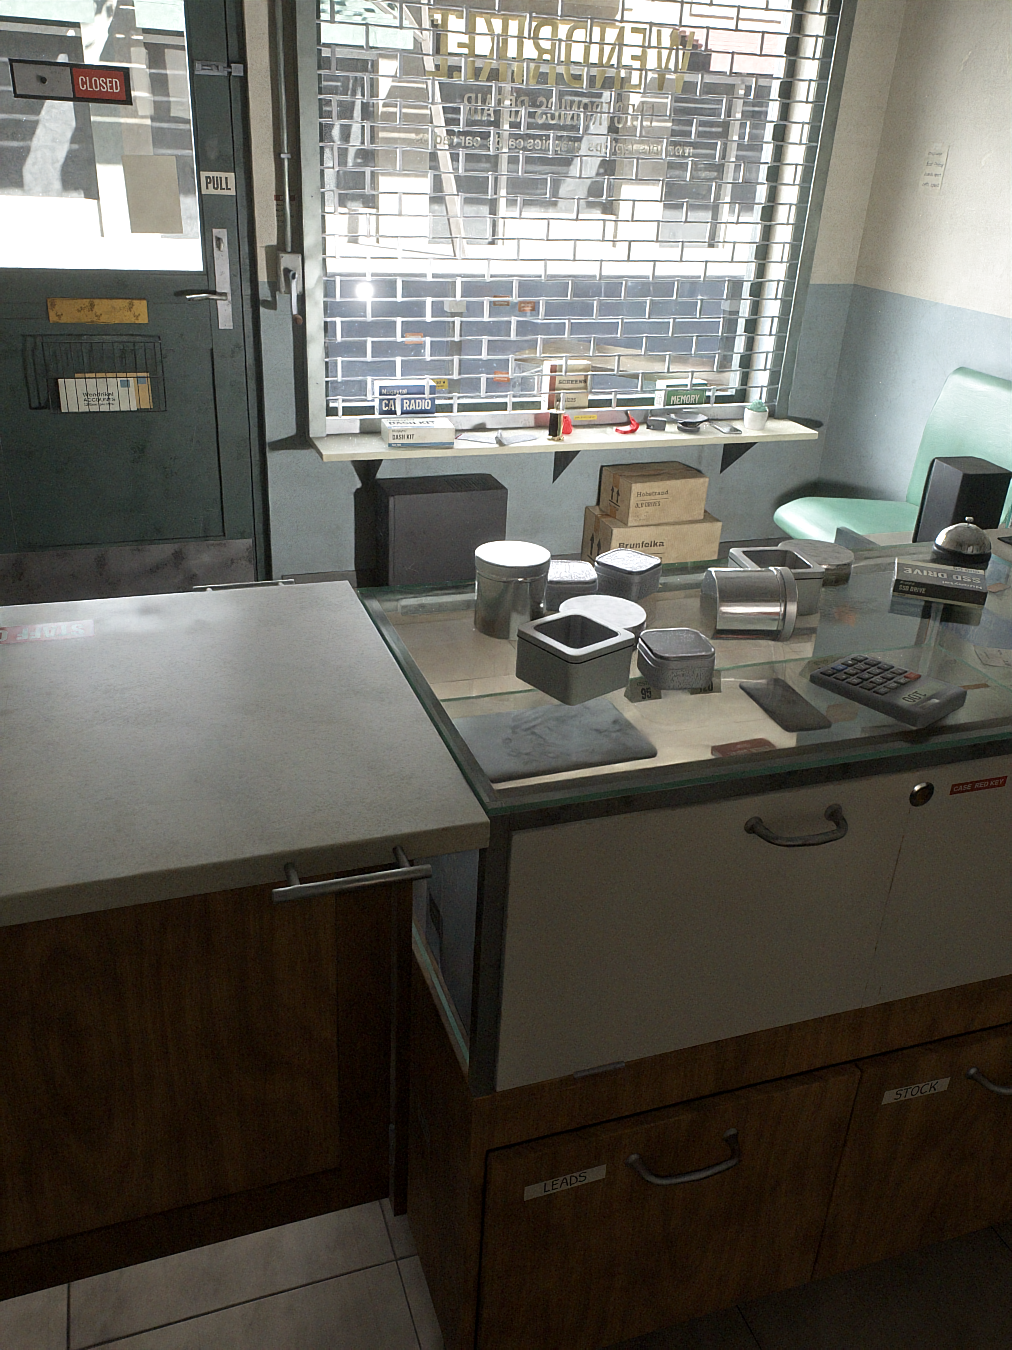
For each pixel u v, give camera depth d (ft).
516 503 13.435
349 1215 5.646
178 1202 4.855
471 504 12.423
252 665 4.182
